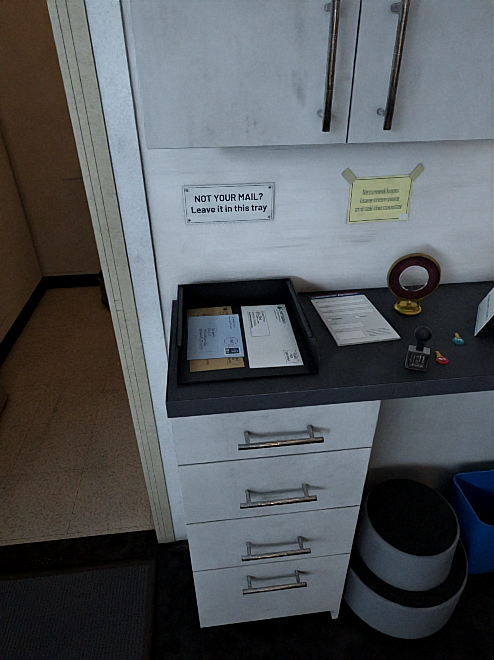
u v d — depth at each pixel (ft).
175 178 3.116
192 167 3.090
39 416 7.168
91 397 7.549
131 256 3.362
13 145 9.191
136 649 4.370
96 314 9.890
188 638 4.467
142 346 3.807
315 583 4.051
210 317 3.319
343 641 4.436
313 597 4.185
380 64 2.098
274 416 2.863
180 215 3.261
